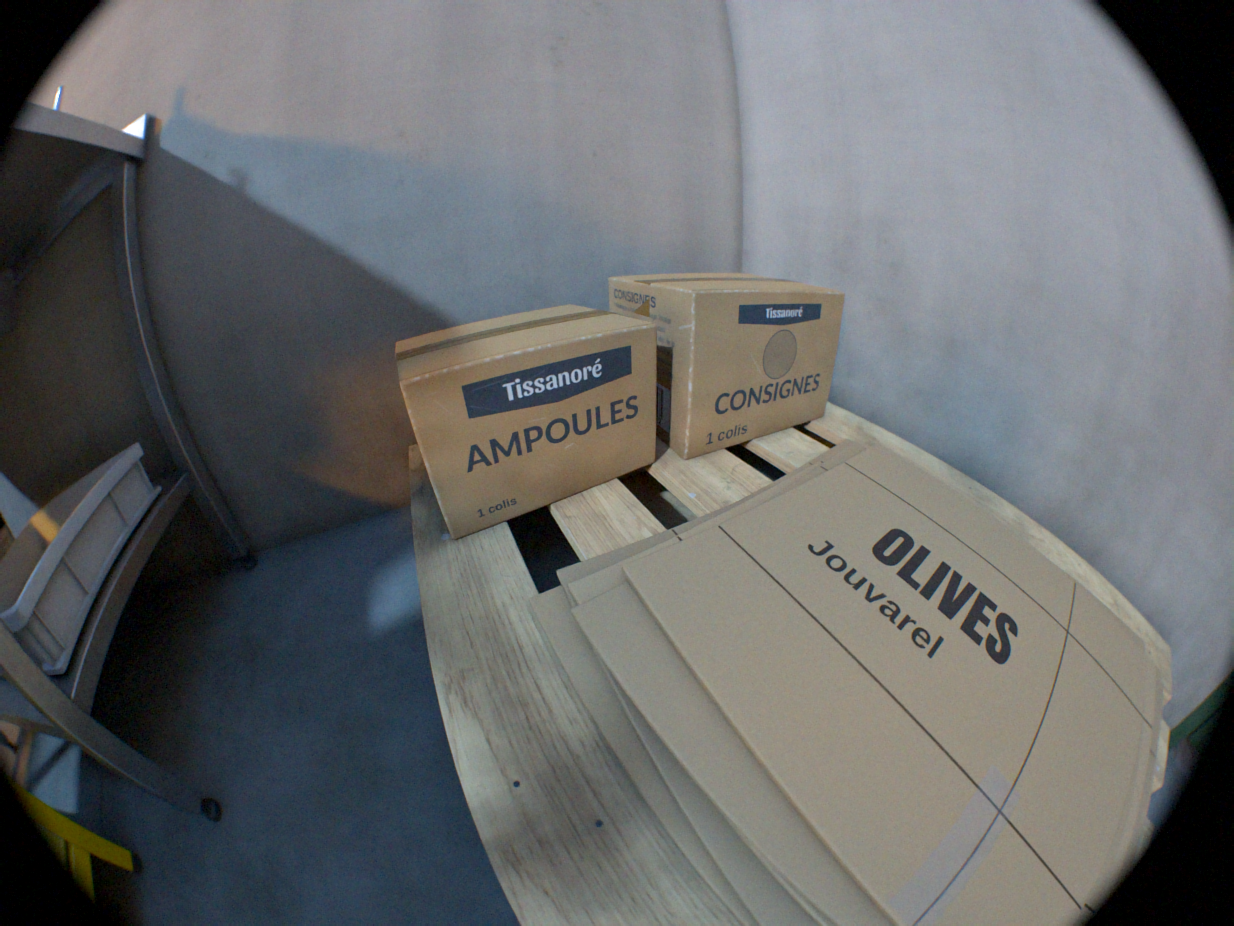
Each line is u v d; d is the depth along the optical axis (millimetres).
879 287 511
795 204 595
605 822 166
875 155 391
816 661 212
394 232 469
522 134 471
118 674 201
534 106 449
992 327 338
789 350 503
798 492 377
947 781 102
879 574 265
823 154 480
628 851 146
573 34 385
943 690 159
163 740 170
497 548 398
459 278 556
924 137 292
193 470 396
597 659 271
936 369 459
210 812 123
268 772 224
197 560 486
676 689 220
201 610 413
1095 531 198
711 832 142
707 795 157
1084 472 221
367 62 284
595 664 267
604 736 216
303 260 415
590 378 407
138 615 341
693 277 563
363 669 389
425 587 349
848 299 581
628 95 493
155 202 195
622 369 424
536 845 150
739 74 520
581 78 445
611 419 448
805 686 198
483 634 303
